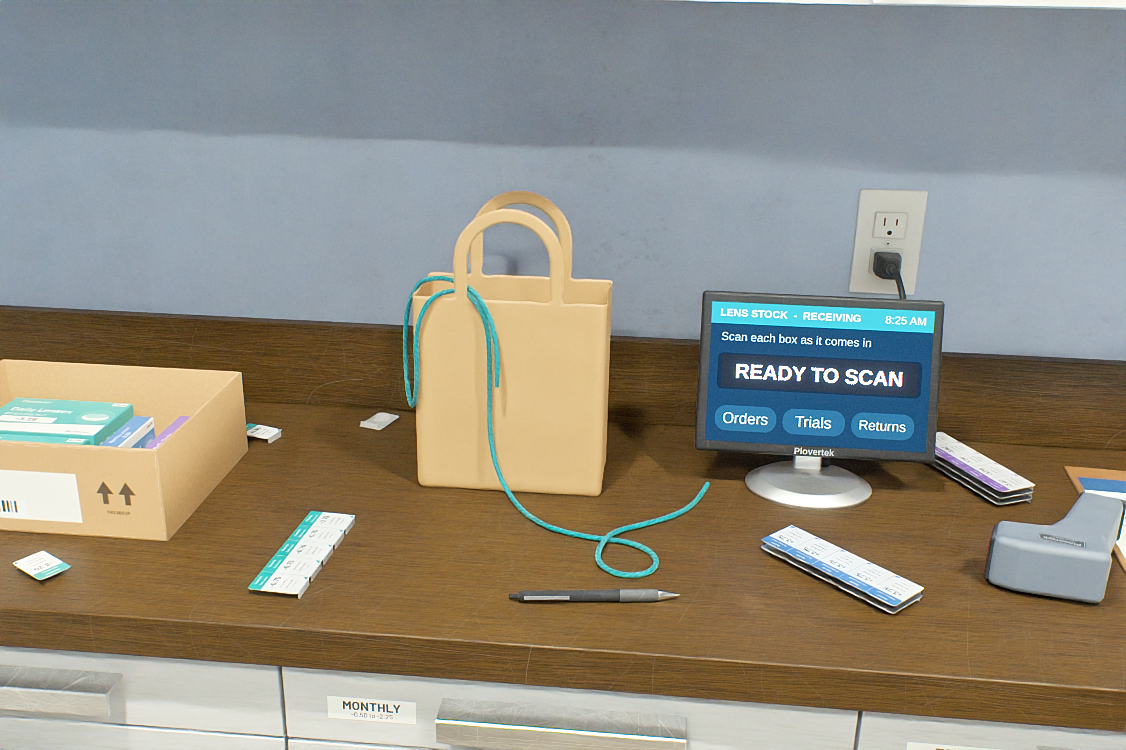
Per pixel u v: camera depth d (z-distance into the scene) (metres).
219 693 0.940
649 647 0.867
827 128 1.166
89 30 1.206
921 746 0.889
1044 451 1.231
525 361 1.060
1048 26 1.111
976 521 1.074
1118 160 1.149
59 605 0.908
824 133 1.168
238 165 1.242
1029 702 0.840
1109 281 1.193
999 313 1.216
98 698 0.916
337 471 1.150
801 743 0.900
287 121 1.220
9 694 0.924
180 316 1.300
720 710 0.897
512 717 0.897
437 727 0.893
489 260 1.252
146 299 1.310
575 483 1.101
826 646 0.873
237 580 0.948
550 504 1.089
